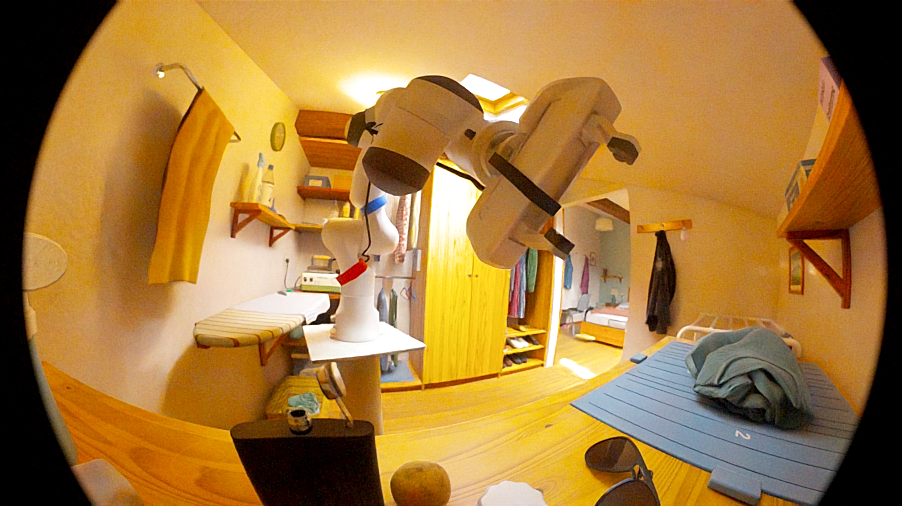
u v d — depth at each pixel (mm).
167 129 235
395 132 241
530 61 530
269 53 463
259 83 605
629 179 1443
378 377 678
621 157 122
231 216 710
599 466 145
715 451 99
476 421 258
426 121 239
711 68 192
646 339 1389
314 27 385
